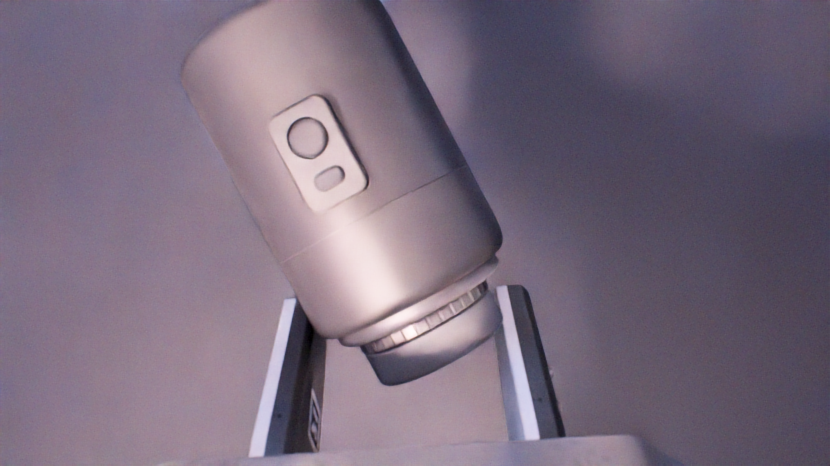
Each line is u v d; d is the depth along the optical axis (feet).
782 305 1.217
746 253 1.258
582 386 1.215
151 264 1.415
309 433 0.533
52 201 1.502
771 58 1.388
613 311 1.254
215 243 1.412
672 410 1.181
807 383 1.167
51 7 1.702
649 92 1.398
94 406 1.325
